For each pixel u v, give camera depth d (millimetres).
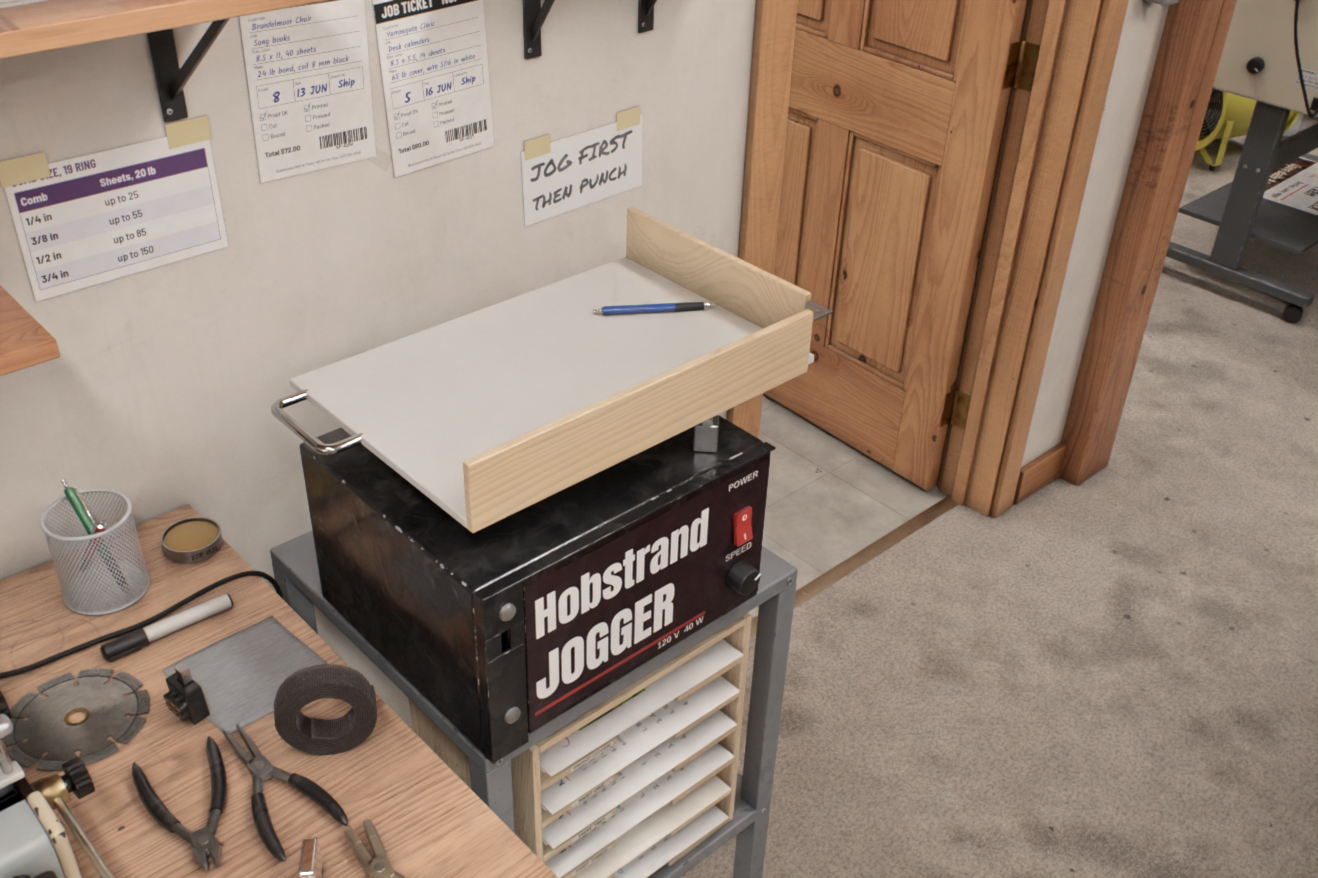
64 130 1183
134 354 1330
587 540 1141
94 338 1292
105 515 1390
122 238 1265
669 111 1709
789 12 1761
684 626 1312
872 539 2925
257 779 1111
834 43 2802
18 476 1301
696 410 1210
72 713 1180
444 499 1095
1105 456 3167
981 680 2555
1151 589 2808
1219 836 2249
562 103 1576
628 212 1468
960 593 2776
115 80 1195
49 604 1304
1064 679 2564
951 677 2559
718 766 1542
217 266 1351
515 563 1111
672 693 1407
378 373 1264
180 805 1097
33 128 1164
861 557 2864
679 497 1200
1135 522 3011
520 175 1581
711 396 1216
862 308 3027
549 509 1177
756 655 1530
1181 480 3161
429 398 1229
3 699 998
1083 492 3105
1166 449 3275
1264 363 3665
